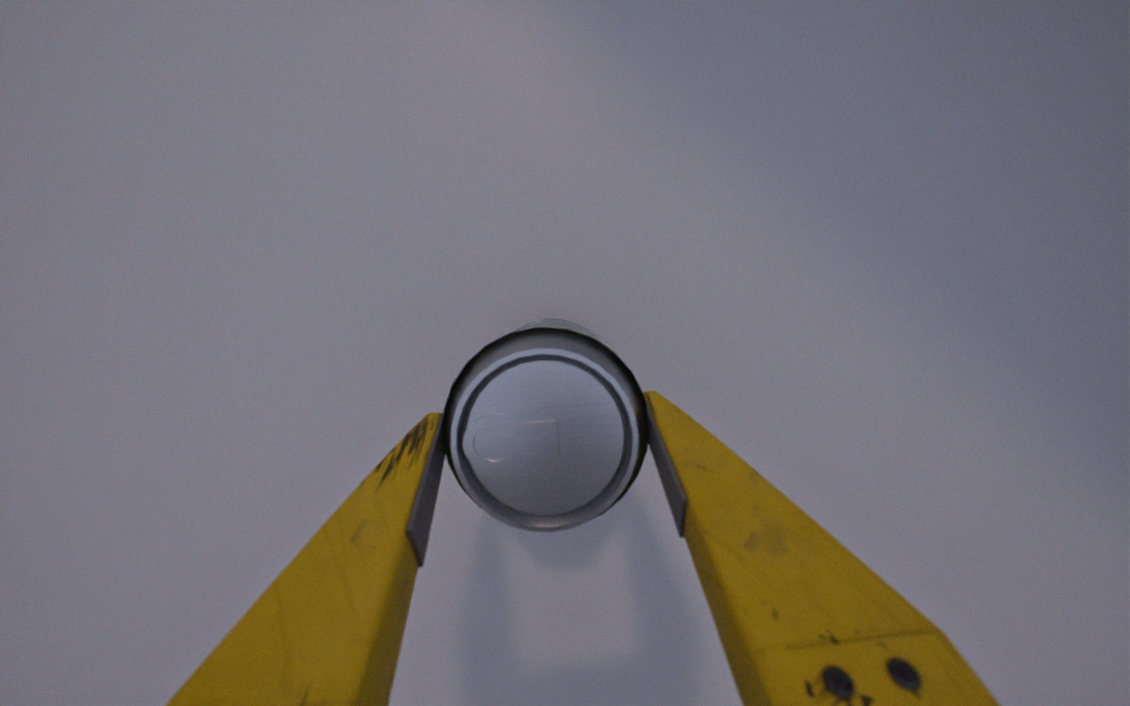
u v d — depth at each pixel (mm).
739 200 242
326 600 94
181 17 232
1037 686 265
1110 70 239
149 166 237
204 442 248
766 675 77
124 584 254
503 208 241
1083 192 244
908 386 250
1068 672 264
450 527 253
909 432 252
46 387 245
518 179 240
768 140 240
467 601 257
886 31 236
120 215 239
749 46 236
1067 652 263
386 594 96
